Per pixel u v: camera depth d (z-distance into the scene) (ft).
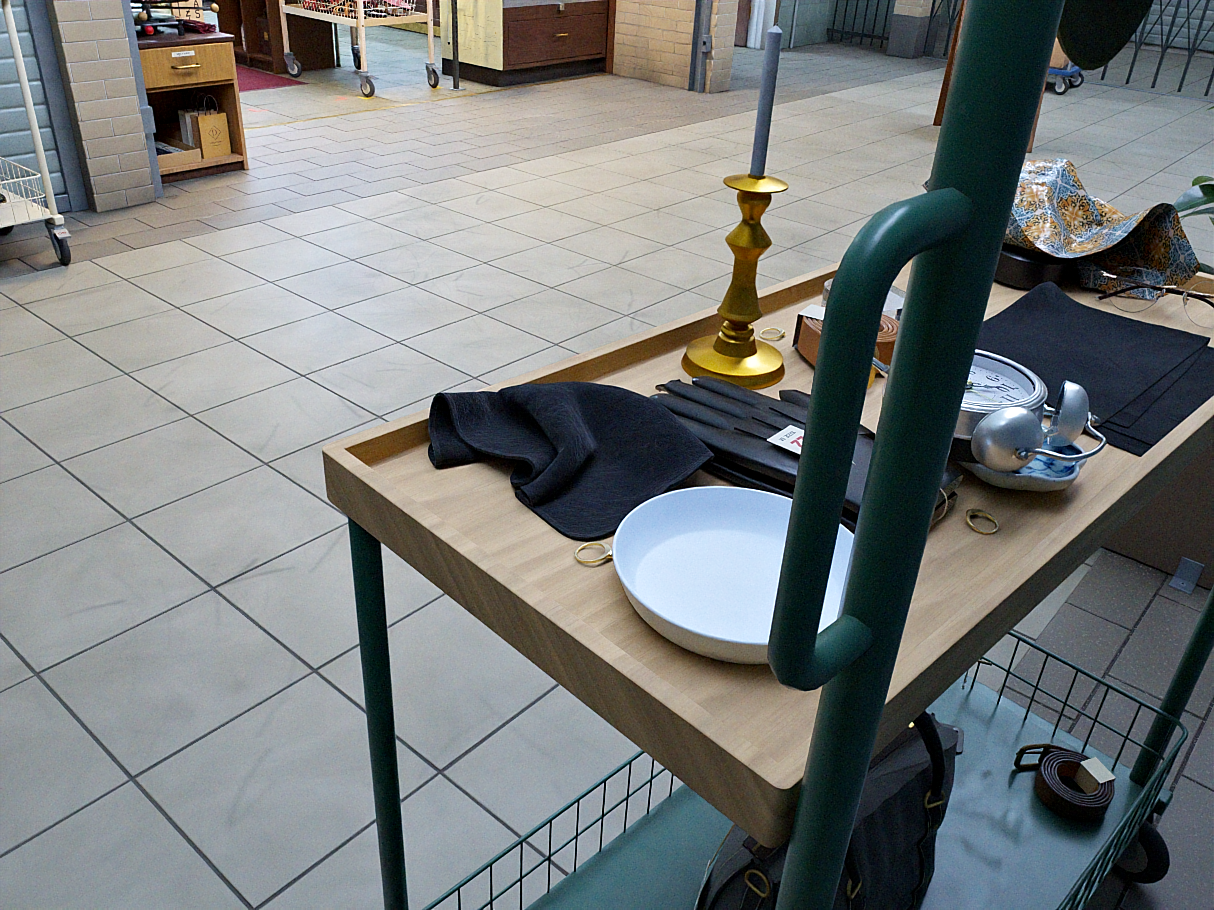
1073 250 3.484
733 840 3.248
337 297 9.808
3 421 7.417
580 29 20.365
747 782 1.469
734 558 2.002
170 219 11.617
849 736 1.295
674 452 2.216
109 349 8.556
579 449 2.194
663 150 15.662
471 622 5.704
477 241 11.462
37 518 6.377
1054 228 3.459
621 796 4.682
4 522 6.322
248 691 5.152
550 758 4.863
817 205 13.410
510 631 1.832
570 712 5.136
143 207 11.962
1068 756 4.181
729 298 2.680
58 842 4.321
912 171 15.262
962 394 1.067
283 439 7.382
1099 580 6.344
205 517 6.473
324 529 6.422
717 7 19.172
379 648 2.376
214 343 8.761
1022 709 4.596
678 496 2.066
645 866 3.754
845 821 1.381
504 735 4.979
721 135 16.766
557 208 12.724
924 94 21.019
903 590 1.181
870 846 3.195
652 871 3.737
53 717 4.935
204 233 11.262
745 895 3.086
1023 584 1.884
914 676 1.638
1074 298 3.418
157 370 8.257
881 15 29.044
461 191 13.178
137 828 4.401
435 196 12.923
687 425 2.324
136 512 6.484
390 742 2.538
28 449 7.092
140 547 6.166
